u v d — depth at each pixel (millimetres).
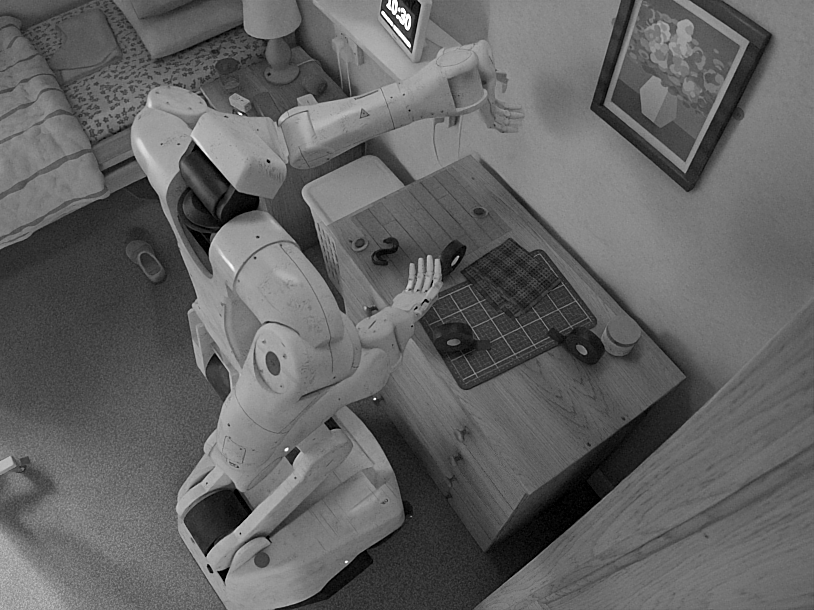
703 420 408
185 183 836
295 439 952
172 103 909
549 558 866
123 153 2295
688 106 975
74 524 1977
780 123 846
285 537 1601
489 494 1477
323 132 1086
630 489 550
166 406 2208
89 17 2500
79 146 2109
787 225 920
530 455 1219
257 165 732
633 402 1273
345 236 1517
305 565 1578
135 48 2402
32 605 1830
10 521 1977
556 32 1169
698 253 1129
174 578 1889
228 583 1569
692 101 963
